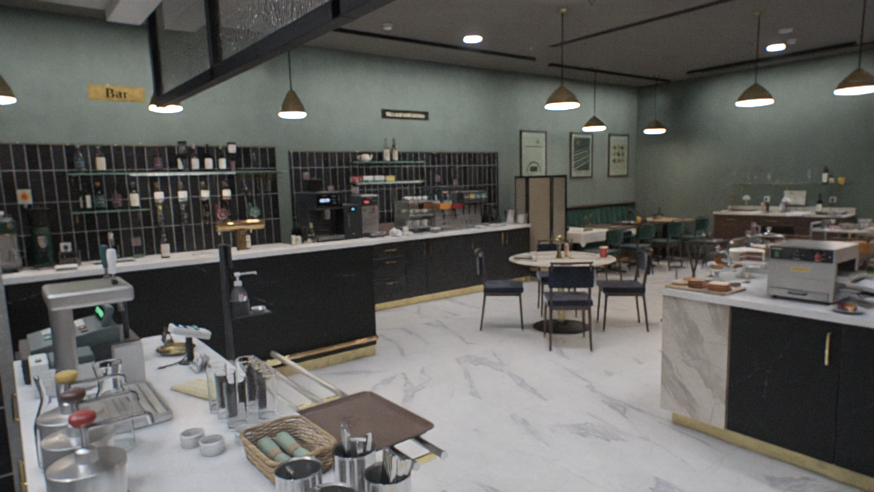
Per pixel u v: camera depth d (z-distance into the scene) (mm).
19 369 2352
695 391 3502
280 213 6827
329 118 7102
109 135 5677
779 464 3169
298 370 2470
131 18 2525
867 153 8252
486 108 8675
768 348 3138
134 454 1577
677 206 10598
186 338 2351
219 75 1945
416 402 4161
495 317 6582
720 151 9875
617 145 10742
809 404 3008
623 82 10360
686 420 3636
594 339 5607
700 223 9726
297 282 4754
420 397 4253
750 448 3336
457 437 3586
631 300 7257
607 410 3931
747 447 3349
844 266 3208
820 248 3022
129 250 5873
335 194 6593
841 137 8477
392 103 7643
